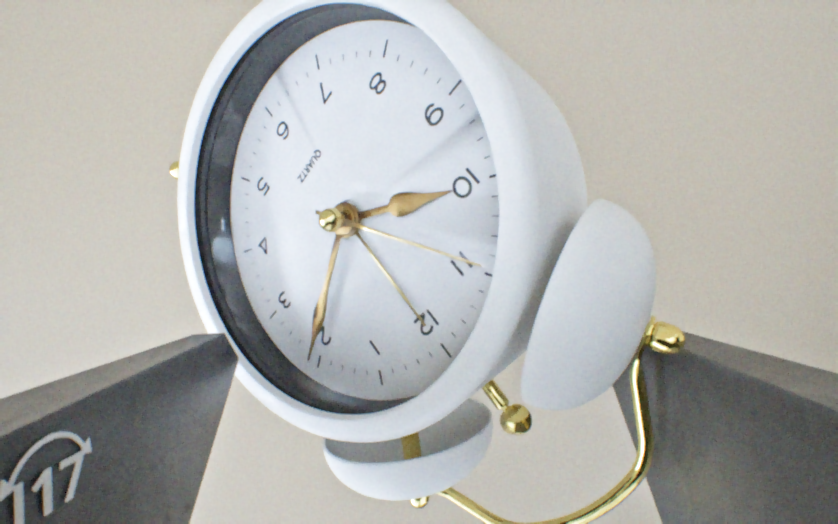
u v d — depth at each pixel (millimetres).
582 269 62
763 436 53
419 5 68
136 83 137
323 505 144
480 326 68
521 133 63
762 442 53
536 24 140
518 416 85
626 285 63
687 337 77
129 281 139
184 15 136
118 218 138
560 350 62
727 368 59
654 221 144
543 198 66
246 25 87
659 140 142
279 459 143
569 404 70
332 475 144
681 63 141
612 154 142
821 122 144
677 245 144
